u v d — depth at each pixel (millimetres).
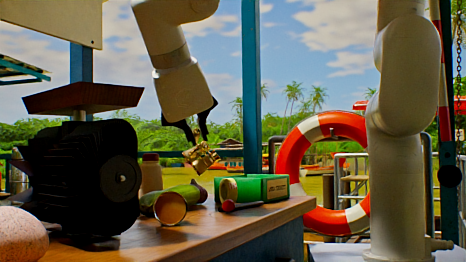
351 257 907
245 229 743
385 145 876
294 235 1111
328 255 927
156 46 864
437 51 789
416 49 785
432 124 43619
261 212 889
